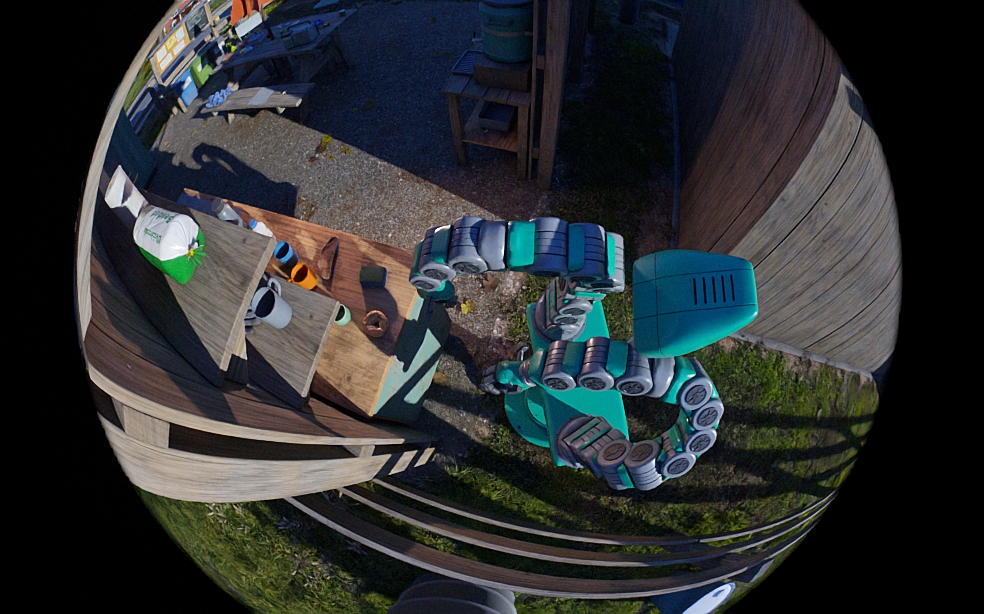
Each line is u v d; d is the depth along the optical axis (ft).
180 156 10.346
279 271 4.645
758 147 3.852
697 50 7.064
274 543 5.135
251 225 4.297
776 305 5.232
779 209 3.411
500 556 5.225
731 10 4.047
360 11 13.080
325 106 10.032
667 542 4.022
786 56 2.437
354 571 5.062
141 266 1.945
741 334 6.693
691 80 7.786
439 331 6.236
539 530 4.399
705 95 6.527
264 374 2.645
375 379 4.043
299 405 2.551
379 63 10.739
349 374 4.072
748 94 4.092
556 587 2.174
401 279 4.507
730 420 5.969
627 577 4.673
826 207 2.813
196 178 9.546
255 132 9.989
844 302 3.945
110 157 3.406
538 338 4.137
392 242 7.944
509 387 2.696
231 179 9.224
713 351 6.626
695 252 1.821
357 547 4.575
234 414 1.337
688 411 2.161
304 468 1.856
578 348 2.380
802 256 3.822
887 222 1.741
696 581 1.865
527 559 5.145
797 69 2.237
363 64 10.828
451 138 9.027
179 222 1.605
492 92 6.392
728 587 2.440
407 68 10.458
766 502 4.828
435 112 9.462
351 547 4.656
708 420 2.119
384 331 4.215
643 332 1.838
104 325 0.707
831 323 4.733
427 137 9.080
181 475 0.770
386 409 4.604
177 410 0.827
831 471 4.290
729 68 4.852
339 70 10.844
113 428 0.367
